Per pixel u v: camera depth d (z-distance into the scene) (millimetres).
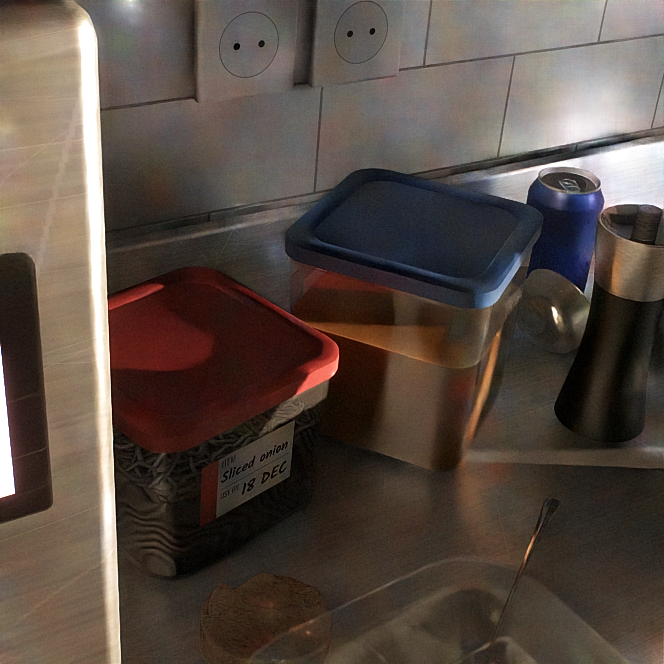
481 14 954
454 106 989
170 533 669
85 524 200
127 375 667
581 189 959
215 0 806
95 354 183
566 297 903
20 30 151
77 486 195
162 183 871
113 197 854
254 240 908
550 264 974
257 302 744
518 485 798
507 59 994
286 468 716
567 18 1008
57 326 177
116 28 789
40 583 202
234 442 707
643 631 688
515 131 1044
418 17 921
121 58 802
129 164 848
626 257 773
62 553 201
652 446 850
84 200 168
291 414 729
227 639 634
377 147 966
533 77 1022
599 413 840
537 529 744
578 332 909
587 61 1048
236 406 645
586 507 783
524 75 1015
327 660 650
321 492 776
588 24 1025
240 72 845
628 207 815
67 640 213
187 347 697
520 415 872
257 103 880
